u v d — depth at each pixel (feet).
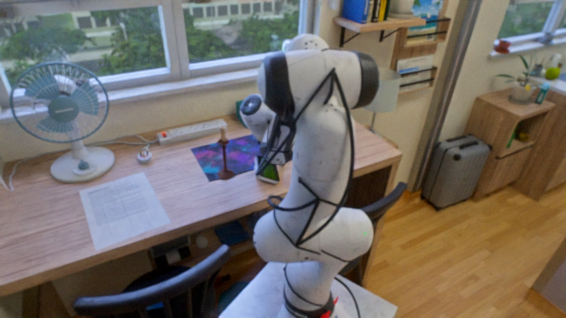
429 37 6.428
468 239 8.162
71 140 3.800
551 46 9.025
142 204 3.660
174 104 4.877
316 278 2.540
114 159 4.262
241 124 5.140
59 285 5.468
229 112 5.370
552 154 8.710
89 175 3.943
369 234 2.392
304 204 2.058
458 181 8.414
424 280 7.186
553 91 8.341
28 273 2.912
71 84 3.730
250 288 3.382
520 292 6.995
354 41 5.833
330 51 2.021
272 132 2.878
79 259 3.052
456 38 6.763
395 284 7.089
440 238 8.166
